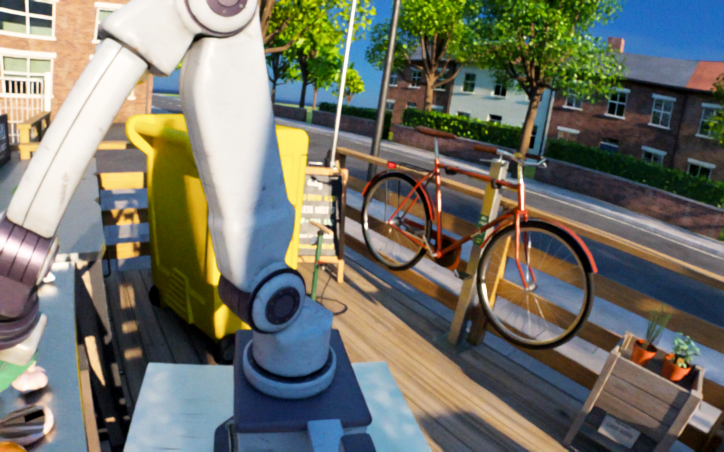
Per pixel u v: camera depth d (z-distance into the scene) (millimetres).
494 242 1975
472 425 1799
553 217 2051
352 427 420
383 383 793
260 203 351
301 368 435
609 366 1485
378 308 2908
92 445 781
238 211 335
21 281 214
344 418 418
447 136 2169
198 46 273
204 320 1944
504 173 2203
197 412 622
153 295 2326
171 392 654
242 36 284
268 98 323
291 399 432
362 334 2532
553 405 1971
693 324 1455
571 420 1838
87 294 1048
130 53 221
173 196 1958
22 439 418
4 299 223
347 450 275
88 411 881
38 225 211
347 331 2541
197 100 280
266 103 323
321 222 3168
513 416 1877
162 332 2187
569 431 1628
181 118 1914
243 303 369
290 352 424
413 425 679
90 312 1068
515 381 2190
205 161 311
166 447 528
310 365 441
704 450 1385
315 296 2809
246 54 293
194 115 290
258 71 306
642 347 1453
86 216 1270
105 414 1181
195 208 1831
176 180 1909
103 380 1149
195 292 1983
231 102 298
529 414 1894
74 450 435
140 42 228
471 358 2402
